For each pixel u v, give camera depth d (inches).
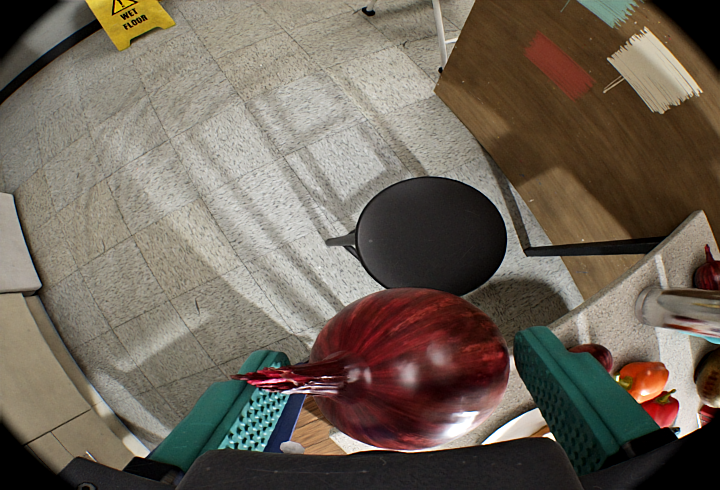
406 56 47.38
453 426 3.76
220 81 47.01
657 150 19.21
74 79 47.39
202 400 3.30
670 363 15.74
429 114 46.66
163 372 44.00
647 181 22.18
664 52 12.49
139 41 47.85
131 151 46.22
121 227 45.43
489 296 44.98
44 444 23.60
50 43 42.41
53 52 45.59
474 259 27.69
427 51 47.48
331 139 46.33
